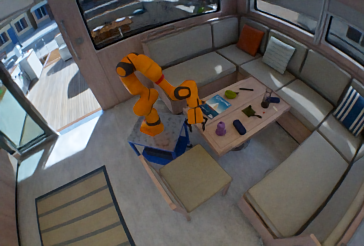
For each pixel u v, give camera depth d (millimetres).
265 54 2114
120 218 1505
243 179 1650
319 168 1143
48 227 1387
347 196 663
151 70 1024
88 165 1973
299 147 1321
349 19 1001
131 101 2668
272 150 1809
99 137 2262
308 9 1410
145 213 1535
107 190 1728
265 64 2176
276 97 1598
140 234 1388
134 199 1646
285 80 1919
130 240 1344
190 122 1180
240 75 2289
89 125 2443
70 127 2468
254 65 2185
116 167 1925
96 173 1884
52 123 2604
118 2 7773
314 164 1178
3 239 885
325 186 1023
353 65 1208
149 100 1249
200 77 2128
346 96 1276
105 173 1876
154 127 1435
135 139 1483
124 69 998
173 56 2299
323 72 1540
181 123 1539
